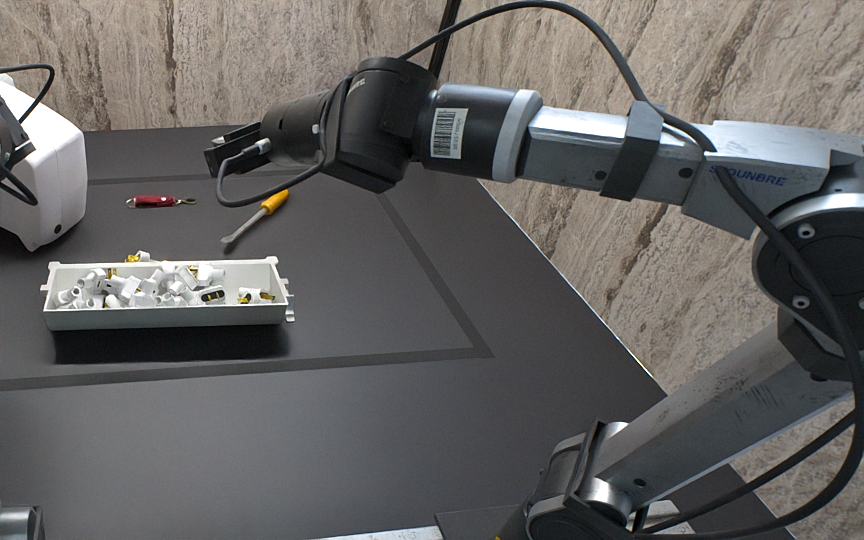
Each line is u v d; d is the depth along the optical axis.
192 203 1.145
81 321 0.849
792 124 0.656
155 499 0.705
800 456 0.360
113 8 1.193
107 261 1.022
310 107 0.483
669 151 0.337
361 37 1.290
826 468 0.647
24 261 1.019
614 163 0.351
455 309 0.949
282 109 0.525
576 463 0.501
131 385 0.828
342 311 0.942
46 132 0.931
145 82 1.299
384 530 0.682
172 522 0.685
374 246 1.064
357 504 0.705
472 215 1.138
